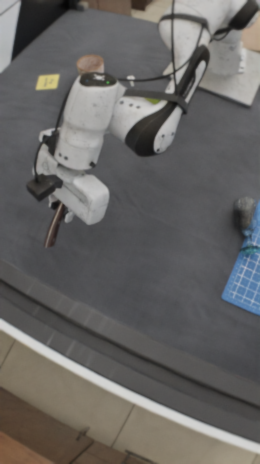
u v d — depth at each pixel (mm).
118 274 962
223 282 947
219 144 1128
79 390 1503
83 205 741
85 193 713
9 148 1140
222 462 1349
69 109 644
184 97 671
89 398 1488
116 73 1271
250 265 960
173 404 229
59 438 1059
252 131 1151
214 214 1027
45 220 1029
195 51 628
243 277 947
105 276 960
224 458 1356
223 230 1007
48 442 934
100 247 993
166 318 912
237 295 928
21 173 1097
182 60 652
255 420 229
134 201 1048
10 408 1116
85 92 615
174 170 1089
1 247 998
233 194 1053
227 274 955
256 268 956
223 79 1231
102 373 238
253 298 923
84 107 627
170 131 681
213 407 227
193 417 224
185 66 651
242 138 1138
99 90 613
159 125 659
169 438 1408
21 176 1093
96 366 240
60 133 684
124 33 1382
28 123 1181
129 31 1388
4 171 1103
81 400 1484
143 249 989
